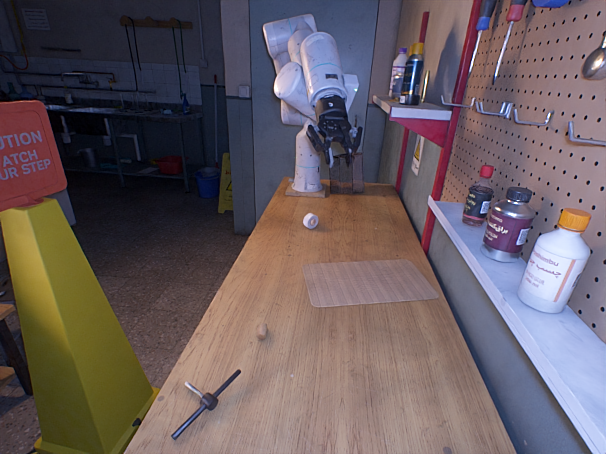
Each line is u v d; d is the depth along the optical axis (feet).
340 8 7.262
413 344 2.428
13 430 4.403
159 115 12.193
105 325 3.619
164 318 6.497
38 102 2.881
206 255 8.759
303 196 5.228
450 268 3.082
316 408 1.926
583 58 1.485
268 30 3.634
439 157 3.677
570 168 1.511
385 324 2.610
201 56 12.697
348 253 3.623
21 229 2.833
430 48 4.440
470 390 2.090
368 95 8.115
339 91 2.530
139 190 13.027
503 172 2.111
